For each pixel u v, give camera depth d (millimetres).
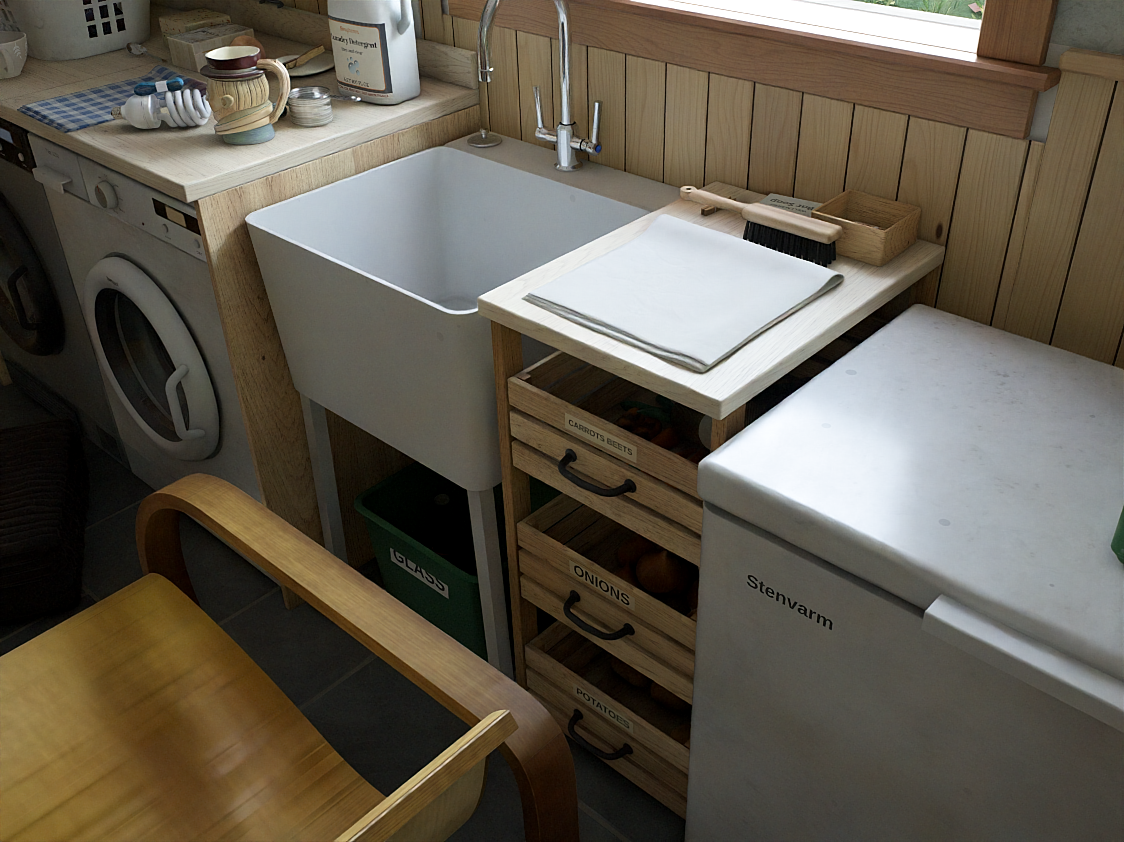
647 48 1838
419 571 2109
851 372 1397
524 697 1289
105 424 2683
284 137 1944
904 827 1274
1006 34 1427
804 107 1685
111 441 2711
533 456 1622
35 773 1526
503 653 1959
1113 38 1356
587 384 1724
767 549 1233
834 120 1659
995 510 1157
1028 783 1114
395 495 2243
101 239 2198
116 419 2609
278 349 2027
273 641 2229
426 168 2112
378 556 2217
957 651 1104
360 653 2194
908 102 1559
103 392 2591
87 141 1956
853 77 1601
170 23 2425
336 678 2140
